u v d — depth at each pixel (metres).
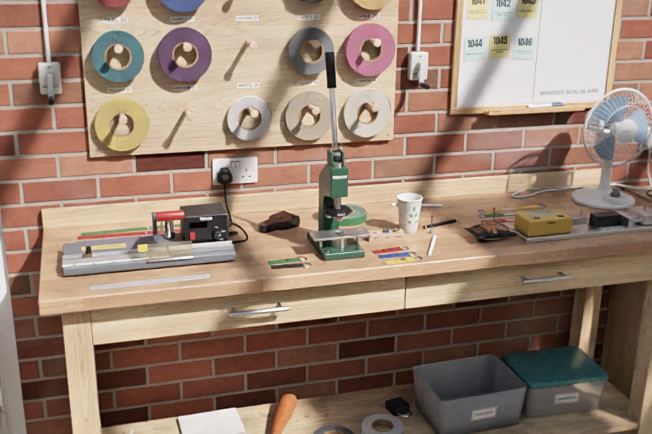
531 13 2.817
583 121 3.019
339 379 3.071
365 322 3.026
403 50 2.742
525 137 2.973
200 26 2.519
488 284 2.506
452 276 2.462
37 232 2.592
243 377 2.956
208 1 2.503
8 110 2.456
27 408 2.764
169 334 2.265
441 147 2.892
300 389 3.038
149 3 2.458
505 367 2.927
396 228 2.533
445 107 2.848
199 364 2.891
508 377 2.910
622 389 3.256
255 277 2.240
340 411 2.908
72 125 2.520
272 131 2.686
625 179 3.151
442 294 2.472
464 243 2.503
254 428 2.802
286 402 2.855
